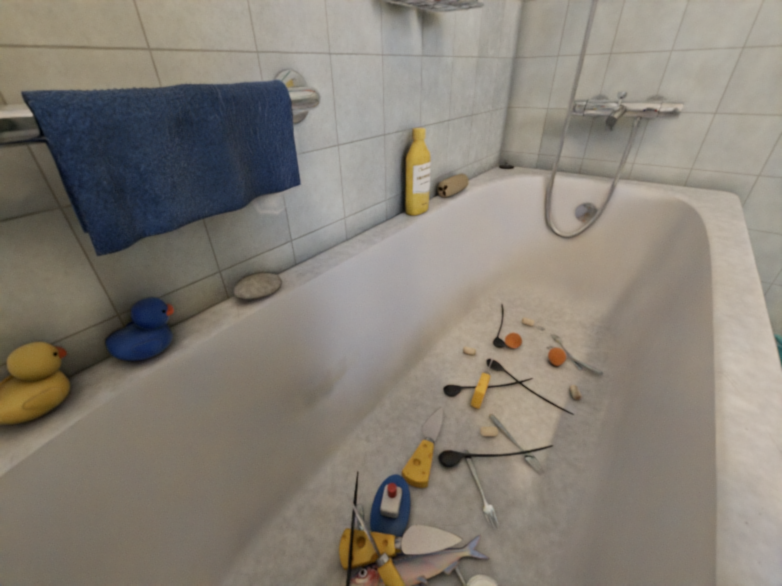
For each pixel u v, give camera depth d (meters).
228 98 0.418
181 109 0.381
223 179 0.436
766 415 0.374
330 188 0.714
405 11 0.727
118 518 0.453
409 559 0.607
